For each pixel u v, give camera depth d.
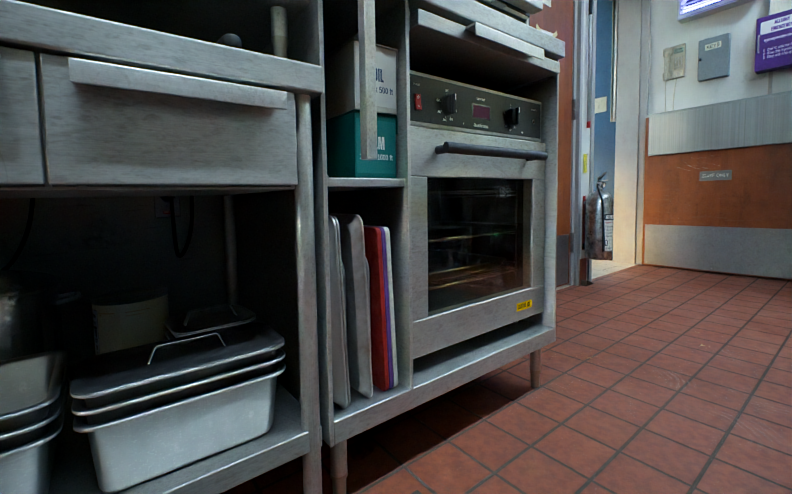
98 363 0.653
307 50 0.752
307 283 0.719
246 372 0.684
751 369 1.397
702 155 3.040
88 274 1.046
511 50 1.045
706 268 3.055
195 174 0.581
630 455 0.956
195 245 1.206
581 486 0.858
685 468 0.906
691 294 2.437
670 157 3.212
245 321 0.862
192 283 1.206
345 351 0.790
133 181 0.534
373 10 0.709
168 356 0.675
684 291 2.515
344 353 0.787
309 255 0.718
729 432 1.037
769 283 2.671
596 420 1.107
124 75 0.495
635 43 3.416
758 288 2.543
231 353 0.669
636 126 3.444
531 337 1.197
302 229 0.711
